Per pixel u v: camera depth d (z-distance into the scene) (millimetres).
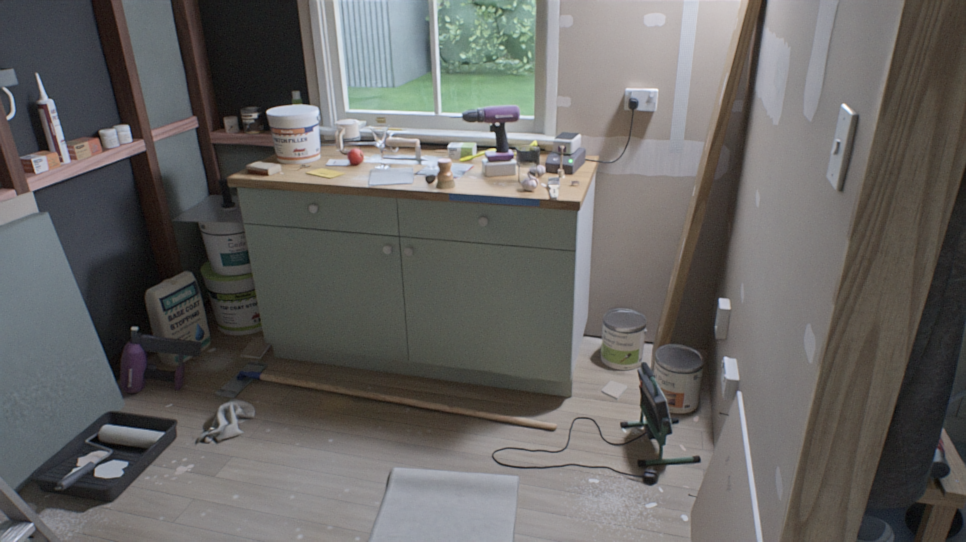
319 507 2018
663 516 1963
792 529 1143
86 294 2582
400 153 2650
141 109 2647
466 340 2454
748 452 1551
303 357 2752
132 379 2520
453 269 2345
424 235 2318
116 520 1984
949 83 817
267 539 1909
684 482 2089
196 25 2832
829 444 1059
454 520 1955
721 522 1608
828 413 1038
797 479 1100
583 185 2233
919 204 882
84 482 2067
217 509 2018
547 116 2552
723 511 1614
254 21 2802
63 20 2374
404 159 2559
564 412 2423
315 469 2171
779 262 1414
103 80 2566
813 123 1219
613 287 2777
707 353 2770
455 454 2226
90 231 2573
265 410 2464
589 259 2690
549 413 2420
